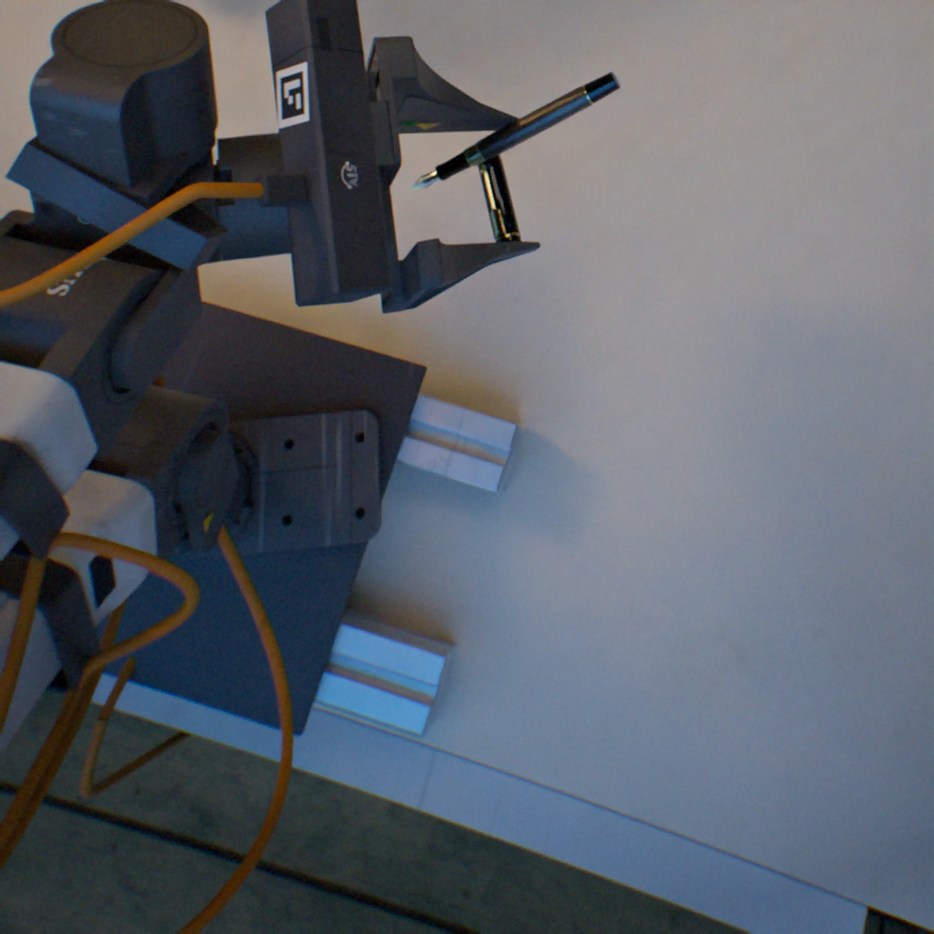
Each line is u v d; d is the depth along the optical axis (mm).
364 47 767
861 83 751
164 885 1325
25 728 1375
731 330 705
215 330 666
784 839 625
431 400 657
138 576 500
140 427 513
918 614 655
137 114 434
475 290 716
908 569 662
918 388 692
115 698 602
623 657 652
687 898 621
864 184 731
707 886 622
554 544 670
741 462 681
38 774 443
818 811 628
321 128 430
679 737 640
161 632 462
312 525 624
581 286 715
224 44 770
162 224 443
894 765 634
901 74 752
